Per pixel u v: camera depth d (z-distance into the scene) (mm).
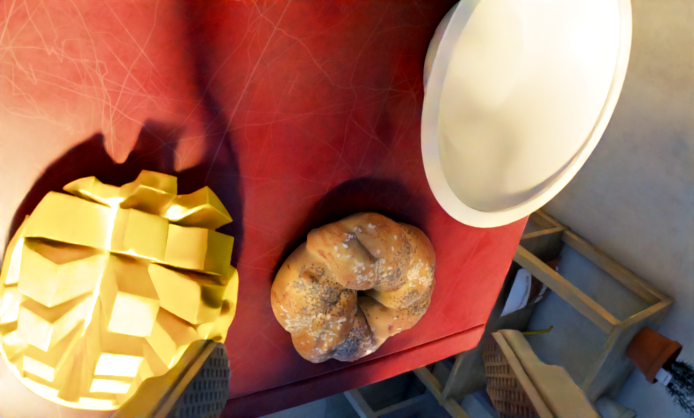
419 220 273
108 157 174
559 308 1505
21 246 161
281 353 270
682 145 1122
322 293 227
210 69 178
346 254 222
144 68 165
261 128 200
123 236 161
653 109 1181
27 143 156
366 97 217
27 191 164
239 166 203
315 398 307
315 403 1930
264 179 212
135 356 173
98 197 167
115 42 156
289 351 273
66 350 175
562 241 1459
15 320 173
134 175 182
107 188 170
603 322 1064
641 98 1207
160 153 183
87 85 158
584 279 1419
